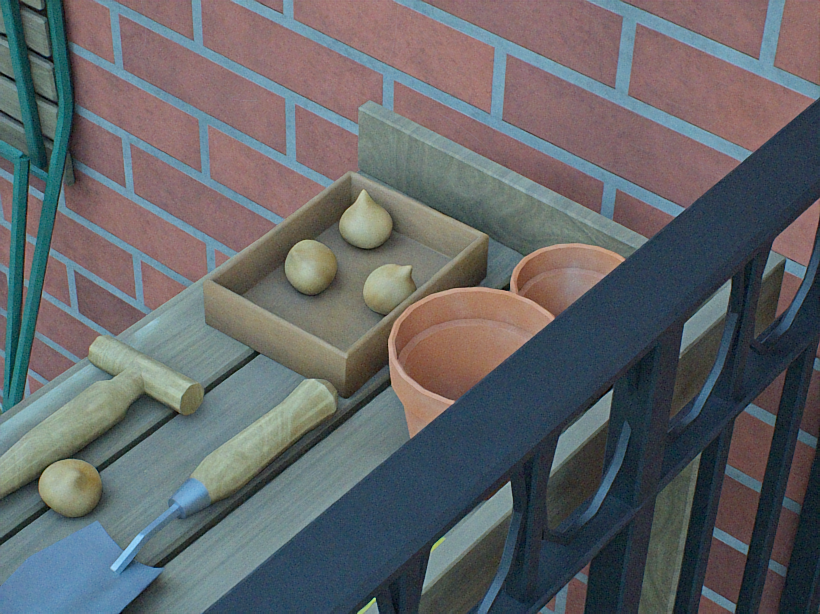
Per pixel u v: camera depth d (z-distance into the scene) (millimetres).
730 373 1129
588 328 950
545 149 1471
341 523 844
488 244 1365
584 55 1393
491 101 1484
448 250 1389
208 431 1255
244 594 811
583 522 1049
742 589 1390
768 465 1304
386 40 1529
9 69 1896
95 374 1295
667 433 1098
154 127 1812
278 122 1679
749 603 1393
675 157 1385
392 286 1318
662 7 1321
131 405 1273
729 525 1553
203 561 1168
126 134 1850
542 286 1291
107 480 1219
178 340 1324
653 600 1455
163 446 1244
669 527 1397
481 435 889
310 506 1206
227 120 1728
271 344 1301
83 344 2124
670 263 991
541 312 1200
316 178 1684
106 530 1185
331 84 1604
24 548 1172
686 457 1108
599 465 1148
